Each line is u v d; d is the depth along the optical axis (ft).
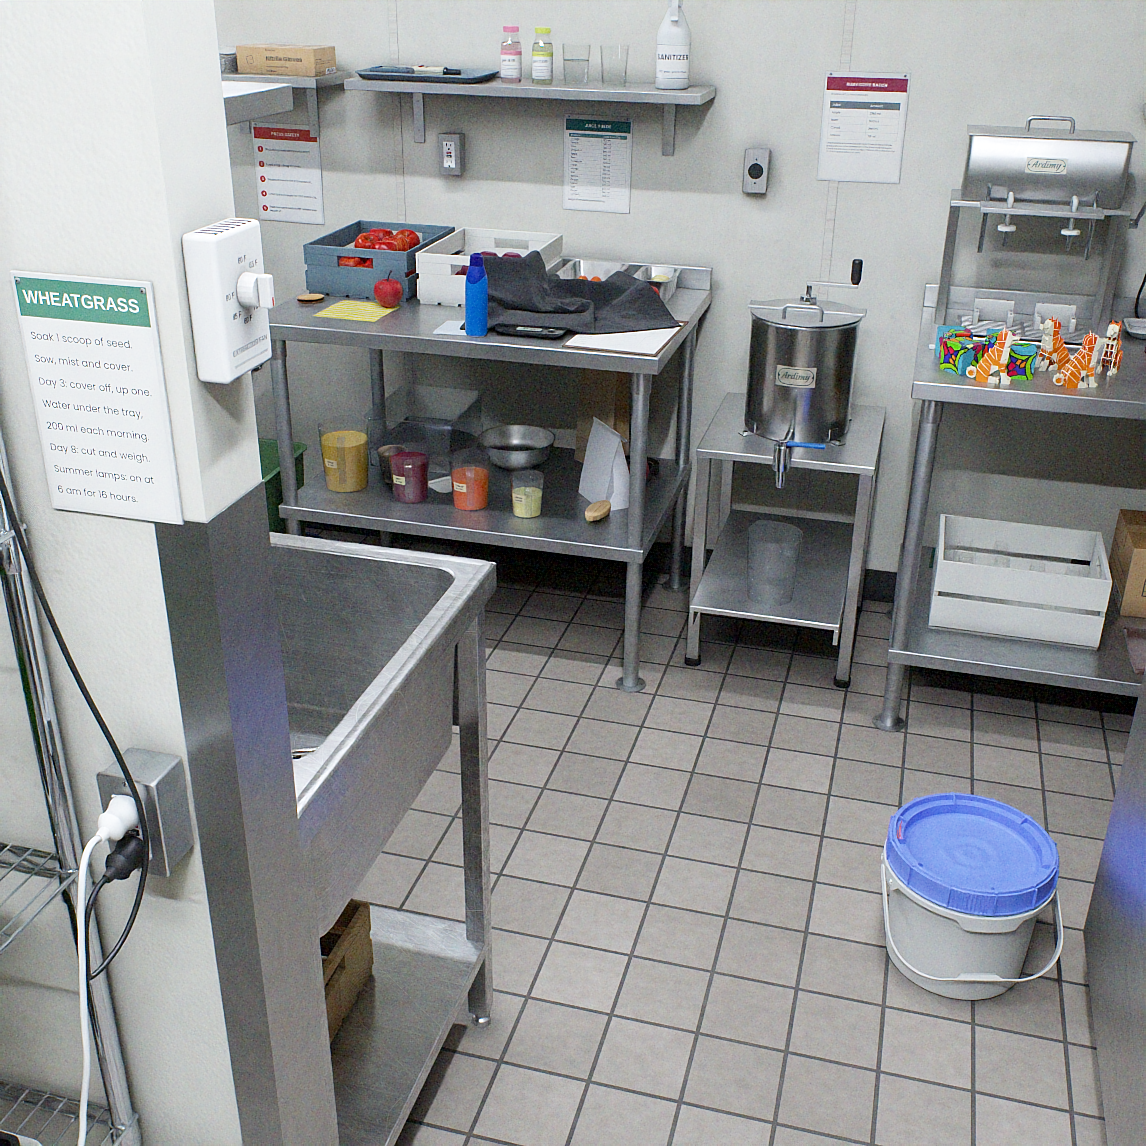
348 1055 6.536
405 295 11.032
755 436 10.842
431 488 11.612
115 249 3.321
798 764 10.071
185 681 3.868
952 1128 6.980
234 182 12.553
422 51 11.547
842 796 9.699
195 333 3.405
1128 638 10.416
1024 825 8.009
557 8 11.090
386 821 5.822
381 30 11.564
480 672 6.541
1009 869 7.729
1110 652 10.268
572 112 11.425
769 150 11.047
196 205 3.359
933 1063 7.385
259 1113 4.636
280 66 11.368
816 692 11.048
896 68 10.590
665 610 12.374
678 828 9.320
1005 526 11.030
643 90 10.612
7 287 3.456
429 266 10.864
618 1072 7.296
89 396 3.516
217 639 3.768
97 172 3.243
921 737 10.439
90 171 3.247
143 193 3.233
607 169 11.545
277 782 4.249
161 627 3.811
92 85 3.148
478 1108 7.058
